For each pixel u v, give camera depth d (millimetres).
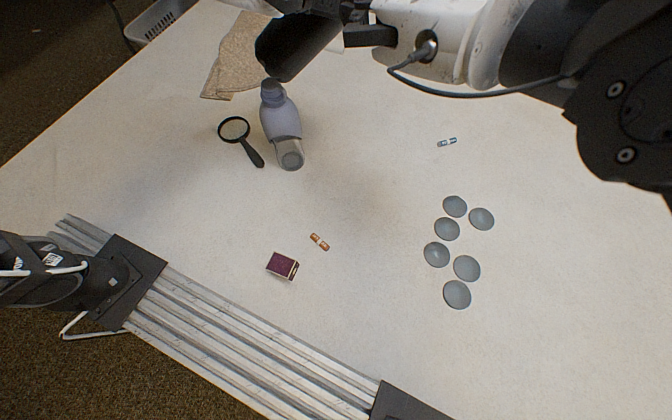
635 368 422
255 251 501
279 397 384
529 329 445
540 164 588
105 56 1803
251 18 787
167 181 566
